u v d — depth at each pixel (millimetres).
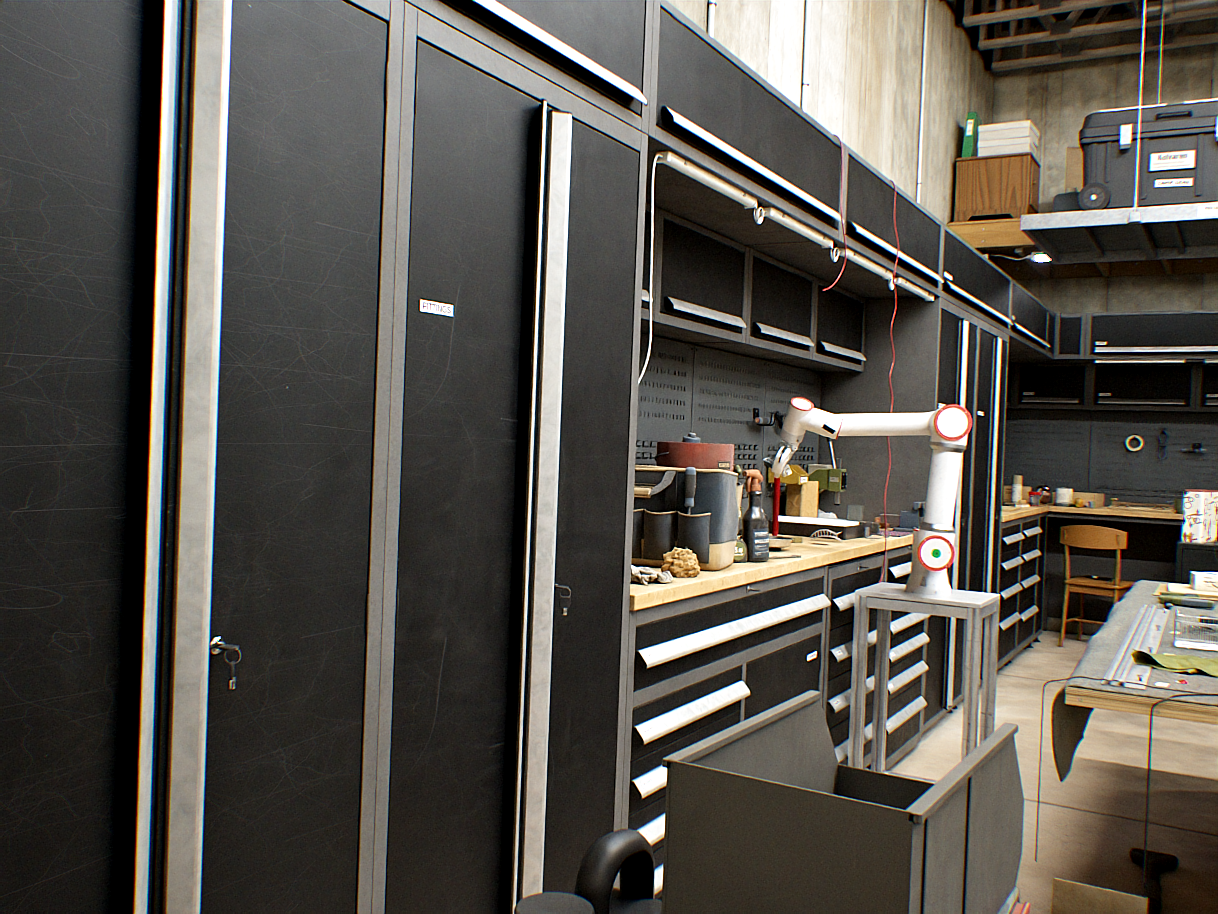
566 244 2092
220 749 1460
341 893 1672
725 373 4076
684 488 2897
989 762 679
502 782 2030
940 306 4748
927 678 4820
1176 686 2399
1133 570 7830
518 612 2053
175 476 1381
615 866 643
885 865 549
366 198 1658
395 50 1698
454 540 1877
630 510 2411
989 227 7111
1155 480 7707
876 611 4115
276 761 1547
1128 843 3676
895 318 4830
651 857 682
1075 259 6788
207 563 1394
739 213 3204
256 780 1516
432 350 1806
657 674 2559
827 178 3435
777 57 4597
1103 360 7413
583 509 2241
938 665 4990
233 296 1448
